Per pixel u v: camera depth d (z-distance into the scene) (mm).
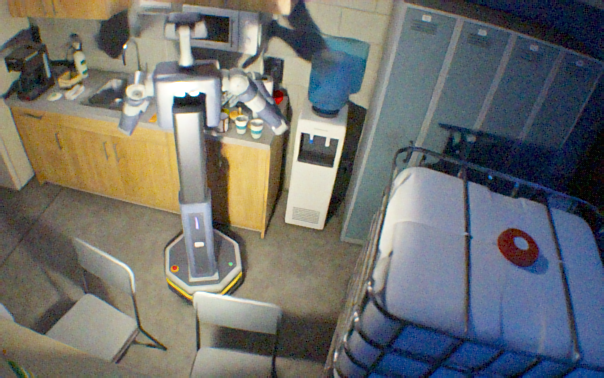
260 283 2592
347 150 2943
